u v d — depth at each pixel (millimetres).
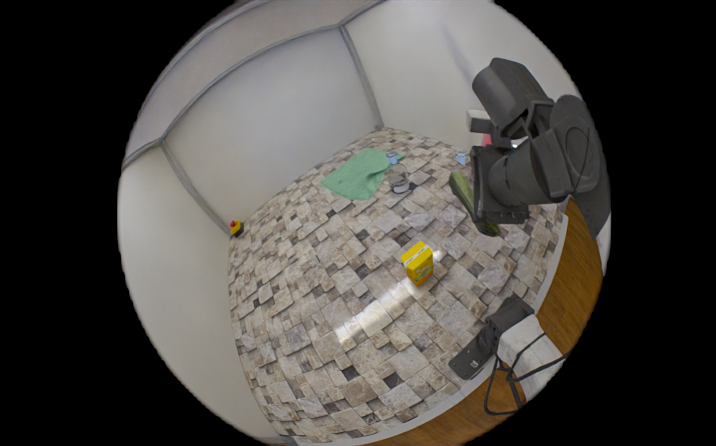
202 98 434
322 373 295
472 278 347
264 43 812
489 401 346
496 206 171
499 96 84
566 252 698
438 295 355
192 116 446
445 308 329
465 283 347
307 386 270
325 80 768
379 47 586
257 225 816
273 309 460
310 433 140
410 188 618
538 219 343
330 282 474
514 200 127
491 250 368
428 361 259
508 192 129
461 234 434
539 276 255
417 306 356
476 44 262
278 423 154
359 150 952
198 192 658
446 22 258
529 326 115
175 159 477
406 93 723
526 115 72
